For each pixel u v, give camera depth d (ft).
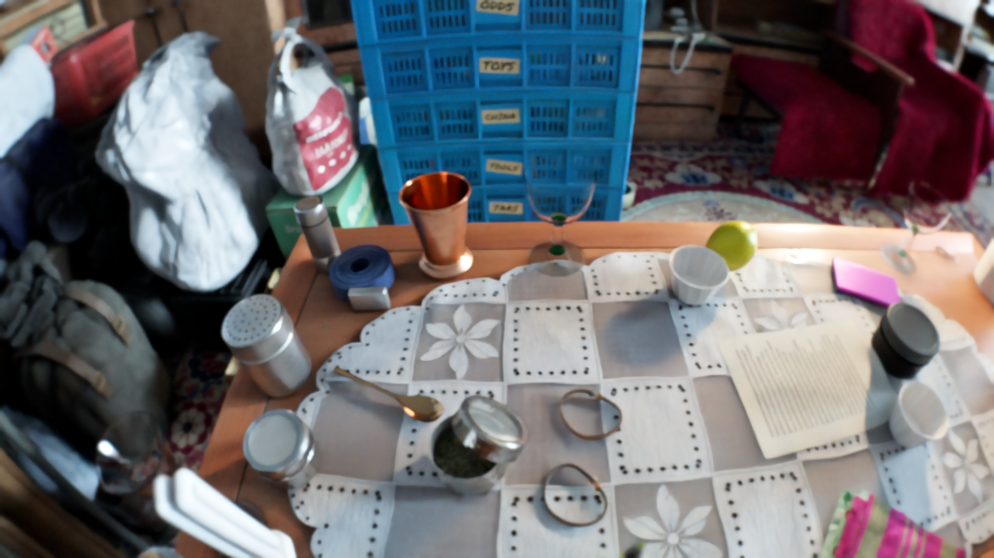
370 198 3.817
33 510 1.265
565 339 1.591
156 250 2.751
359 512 1.159
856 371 1.403
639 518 1.124
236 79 5.099
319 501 1.175
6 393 2.119
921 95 4.509
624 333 1.607
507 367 1.522
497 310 1.702
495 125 3.345
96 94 3.464
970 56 6.329
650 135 6.091
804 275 1.789
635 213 4.896
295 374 1.407
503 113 3.274
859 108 4.505
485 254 1.949
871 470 1.125
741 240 1.643
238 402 1.424
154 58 2.381
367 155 3.668
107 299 2.554
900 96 4.104
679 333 1.591
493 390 1.459
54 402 2.016
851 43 4.760
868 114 4.469
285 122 2.744
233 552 0.790
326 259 1.845
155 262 2.785
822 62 5.475
